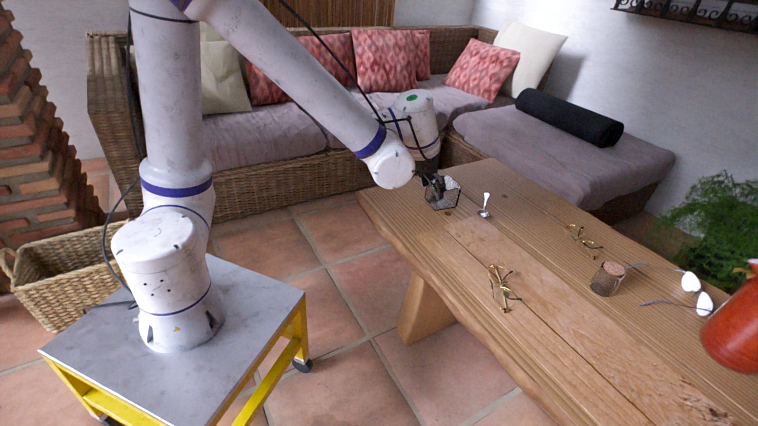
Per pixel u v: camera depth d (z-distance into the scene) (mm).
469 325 825
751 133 1757
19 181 1226
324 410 1136
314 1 2328
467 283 887
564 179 1658
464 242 1014
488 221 1108
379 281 1595
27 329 1279
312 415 1121
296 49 630
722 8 1750
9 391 1109
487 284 889
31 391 1114
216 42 1848
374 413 1140
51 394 1111
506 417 1162
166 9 640
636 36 2072
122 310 918
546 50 2260
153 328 811
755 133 1745
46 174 1254
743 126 1775
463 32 2780
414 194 1199
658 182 2039
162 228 761
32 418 1054
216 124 1774
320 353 1293
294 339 1101
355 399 1171
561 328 799
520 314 822
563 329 797
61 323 1263
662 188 2142
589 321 821
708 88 1855
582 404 663
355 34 2273
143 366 806
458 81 2521
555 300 864
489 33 2748
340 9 2425
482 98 2414
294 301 984
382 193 1189
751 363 700
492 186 1283
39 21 1798
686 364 753
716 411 672
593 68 2317
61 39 1874
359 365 1268
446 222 1087
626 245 1066
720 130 1853
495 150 1967
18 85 1203
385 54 2290
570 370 717
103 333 863
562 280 925
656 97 2059
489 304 838
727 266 1451
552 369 716
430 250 979
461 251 982
